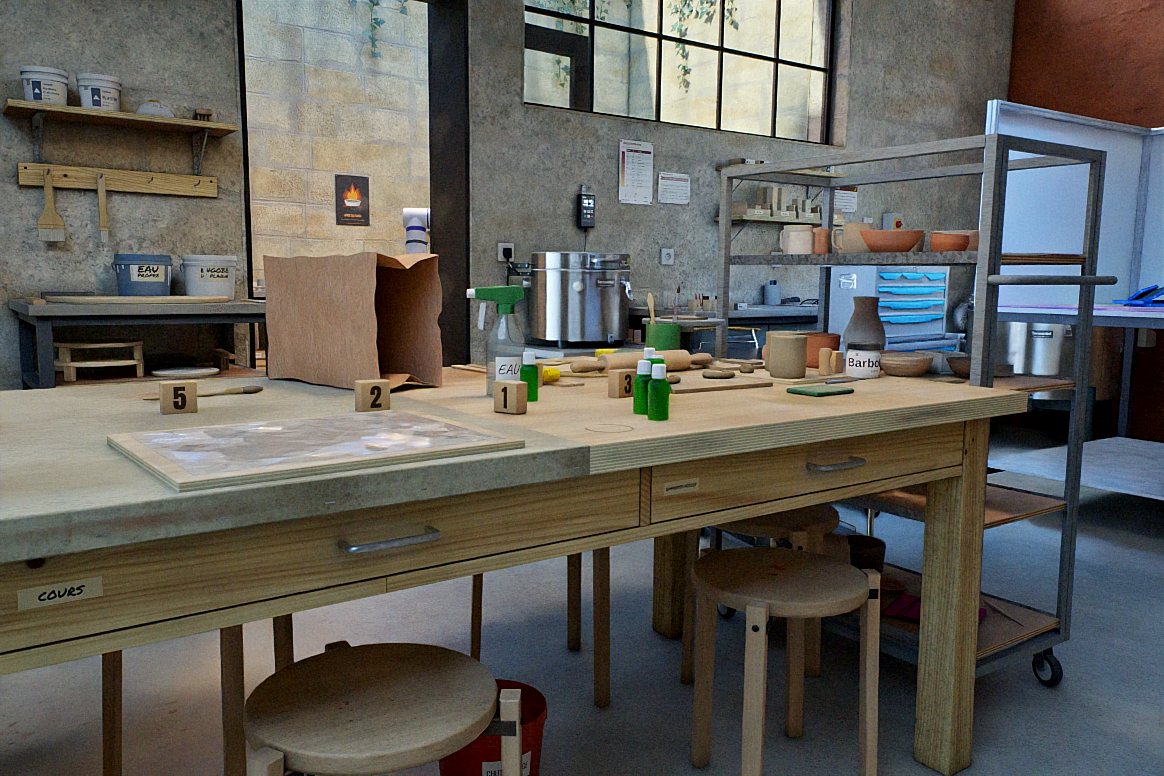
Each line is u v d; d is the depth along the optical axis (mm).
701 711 1871
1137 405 5701
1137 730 2093
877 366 2045
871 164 5491
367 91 7834
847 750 1972
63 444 1173
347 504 1013
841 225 5108
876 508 2225
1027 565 3260
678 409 1538
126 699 2177
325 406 1523
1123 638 2620
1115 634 2647
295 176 7549
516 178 4070
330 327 1754
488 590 2926
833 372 2147
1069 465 2260
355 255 1687
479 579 2221
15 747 1965
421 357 1833
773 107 5142
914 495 2303
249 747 1960
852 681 2304
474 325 4022
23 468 1032
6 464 1052
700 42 4775
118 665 1767
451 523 1144
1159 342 5587
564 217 4244
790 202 5116
